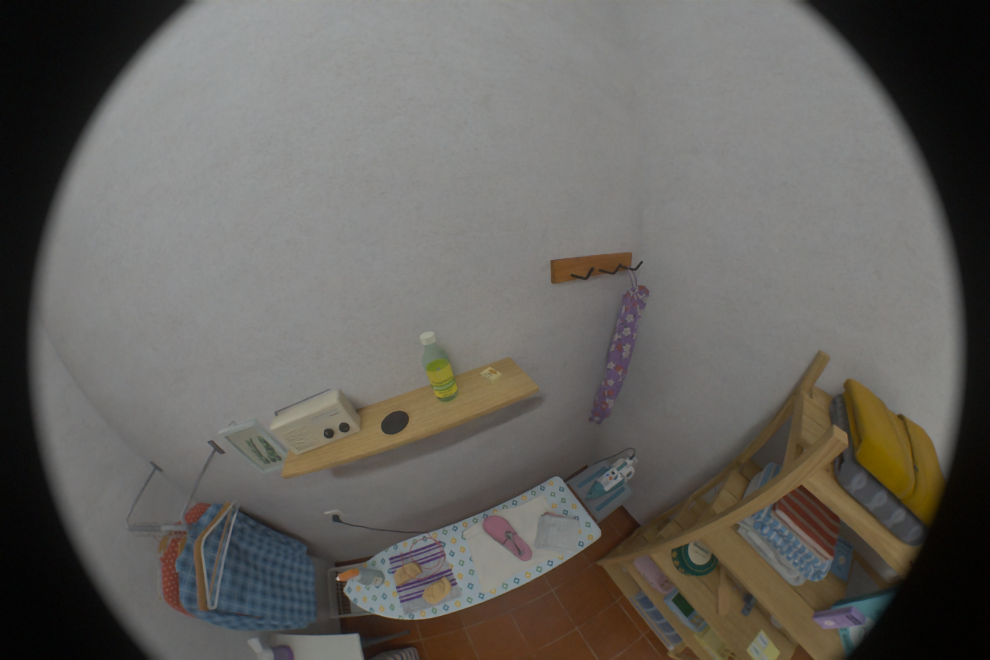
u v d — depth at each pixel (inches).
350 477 24.24
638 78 12.05
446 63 8.29
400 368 20.60
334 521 25.23
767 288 12.62
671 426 30.99
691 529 13.75
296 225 10.85
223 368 11.32
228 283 9.42
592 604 28.65
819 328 7.63
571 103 13.43
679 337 26.44
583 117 14.67
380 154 11.16
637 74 11.68
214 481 13.06
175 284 6.09
